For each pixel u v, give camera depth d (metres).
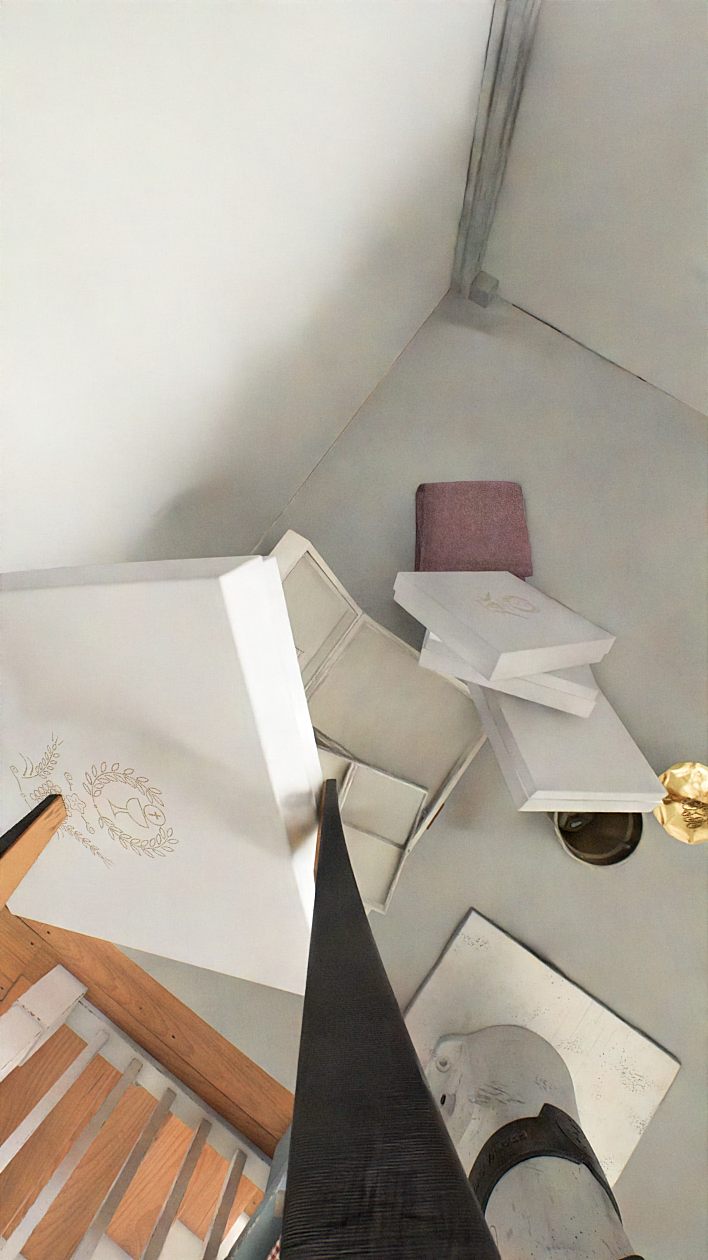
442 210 0.547
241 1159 1.188
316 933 0.119
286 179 0.333
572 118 0.471
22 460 0.289
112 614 0.141
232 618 0.129
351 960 0.111
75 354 0.278
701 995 0.557
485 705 0.502
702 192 0.459
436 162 0.479
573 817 0.588
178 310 0.321
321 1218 0.072
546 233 0.581
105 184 0.240
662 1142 0.536
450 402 0.675
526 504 0.650
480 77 0.457
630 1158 0.535
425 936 0.575
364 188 0.409
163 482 0.412
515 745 0.455
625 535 0.640
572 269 0.599
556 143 0.496
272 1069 0.559
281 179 0.330
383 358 0.647
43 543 0.340
